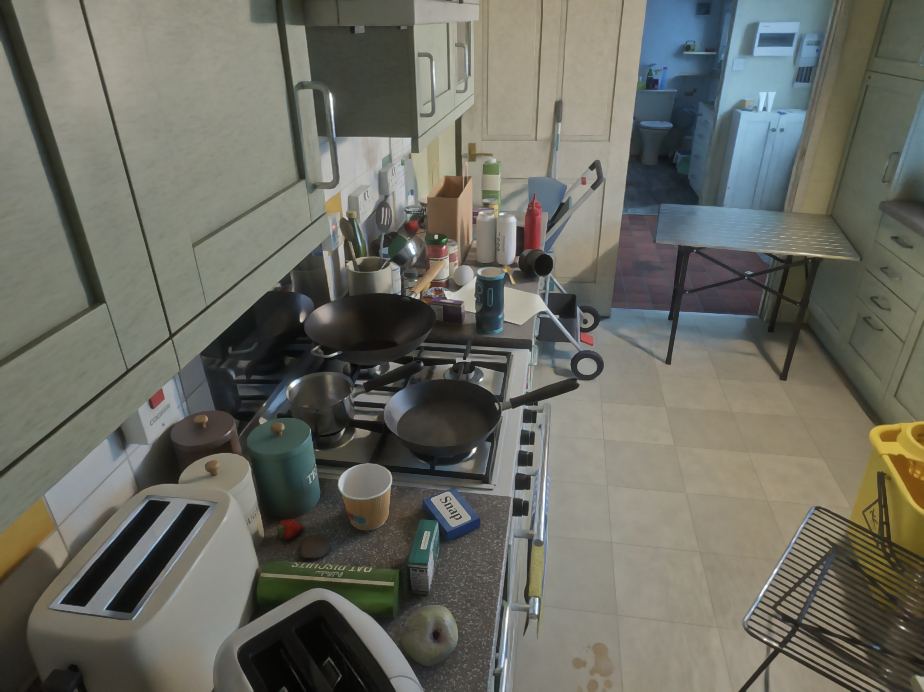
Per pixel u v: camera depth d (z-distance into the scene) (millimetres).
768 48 4871
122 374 492
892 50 2831
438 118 1631
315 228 852
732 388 3087
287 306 1503
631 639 1855
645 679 1743
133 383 499
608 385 3123
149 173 502
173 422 1073
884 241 2777
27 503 404
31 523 787
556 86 3205
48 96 399
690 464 2571
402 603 900
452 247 1965
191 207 576
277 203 733
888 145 2812
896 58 2792
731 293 4131
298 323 1575
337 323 1581
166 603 680
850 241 2927
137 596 726
